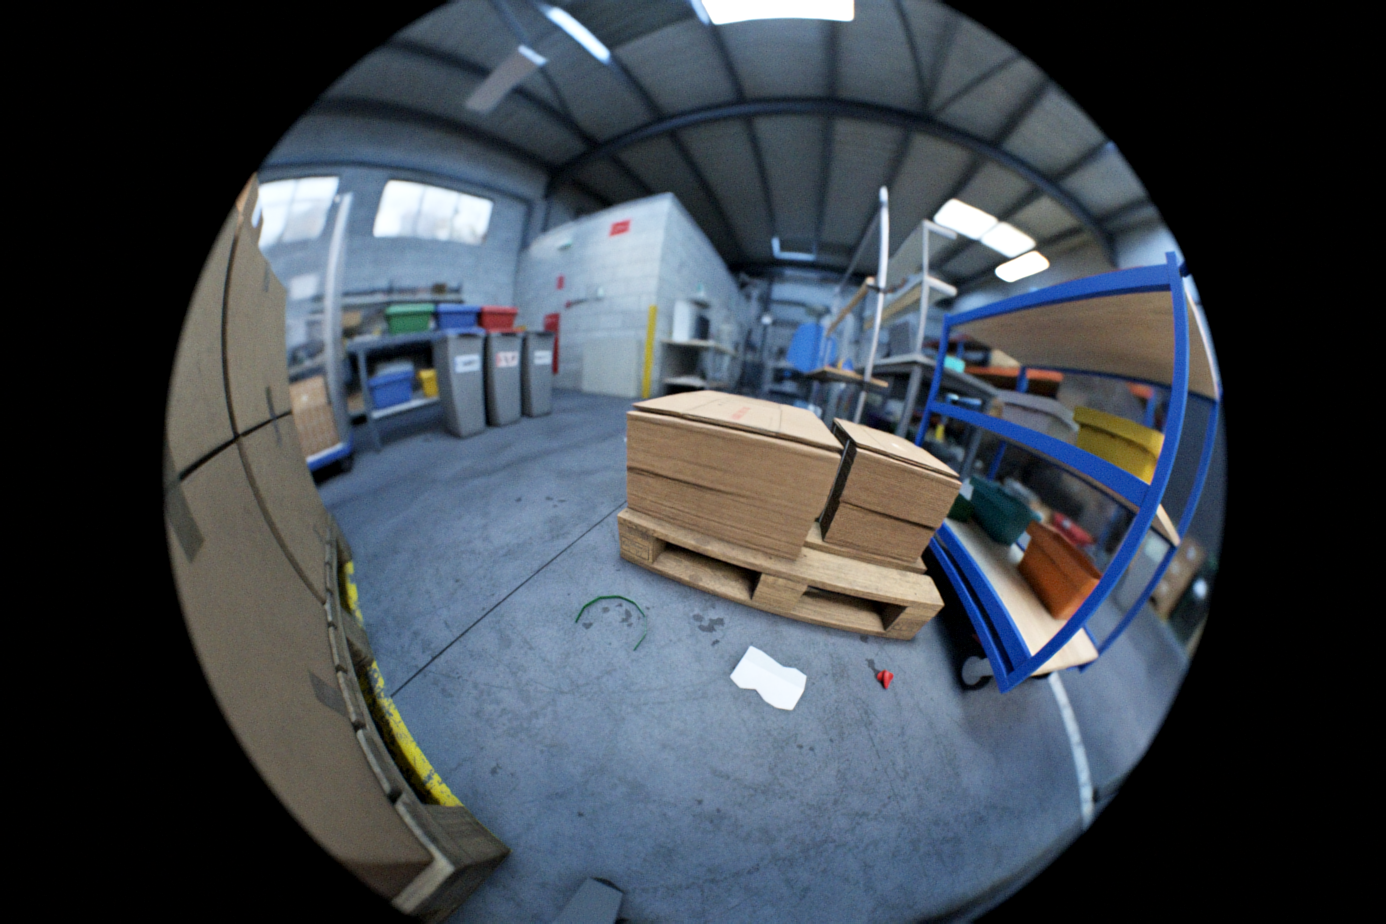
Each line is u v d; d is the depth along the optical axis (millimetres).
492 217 1960
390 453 869
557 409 2099
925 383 1170
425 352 2133
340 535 248
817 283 7025
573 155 1951
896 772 129
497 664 280
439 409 1958
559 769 158
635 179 2988
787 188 3068
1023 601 209
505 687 249
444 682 199
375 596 245
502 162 1335
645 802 141
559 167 2084
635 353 2710
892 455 411
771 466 409
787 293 7730
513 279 3013
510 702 229
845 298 6974
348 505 409
